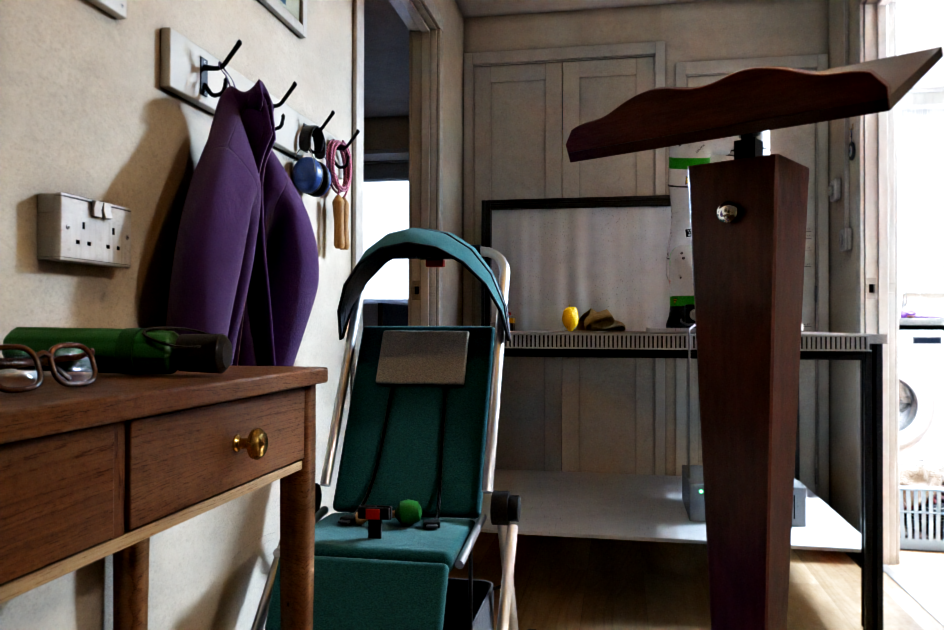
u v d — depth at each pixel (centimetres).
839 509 318.5
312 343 186.1
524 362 359.9
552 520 250.5
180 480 74.6
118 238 108.5
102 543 64.1
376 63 429.5
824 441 333.4
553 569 275.7
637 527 242.1
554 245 343.8
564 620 227.8
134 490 67.5
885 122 283.4
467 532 145.7
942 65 429.9
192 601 133.9
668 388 347.0
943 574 271.4
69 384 69.0
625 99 352.9
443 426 164.5
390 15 363.1
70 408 57.0
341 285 205.4
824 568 277.8
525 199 341.6
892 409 282.9
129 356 84.9
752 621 124.3
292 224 137.5
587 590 253.8
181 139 130.4
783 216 122.4
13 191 94.3
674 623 225.8
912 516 302.6
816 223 336.3
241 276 125.7
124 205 115.4
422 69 311.3
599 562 284.1
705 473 128.8
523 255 346.4
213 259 114.3
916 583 261.8
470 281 362.5
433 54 311.8
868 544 215.3
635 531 237.4
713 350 127.3
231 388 80.7
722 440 126.7
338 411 168.1
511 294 347.6
